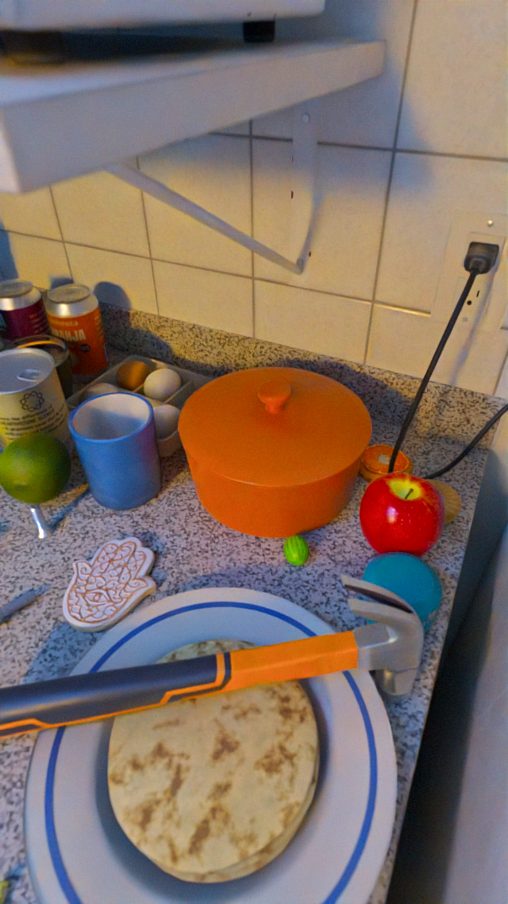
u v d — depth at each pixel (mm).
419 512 445
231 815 317
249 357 693
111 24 232
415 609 409
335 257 568
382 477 476
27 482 507
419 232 514
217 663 347
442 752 581
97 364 708
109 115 190
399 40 434
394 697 385
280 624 424
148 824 314
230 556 498
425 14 417
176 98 221
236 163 555
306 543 485
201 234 625
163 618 427
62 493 562
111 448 485
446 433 626
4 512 541
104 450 485
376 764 345
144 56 293
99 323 687
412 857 573
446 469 580
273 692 373
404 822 736
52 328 674
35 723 340
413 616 336
